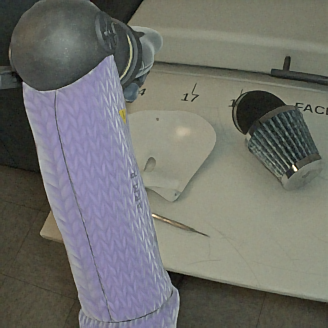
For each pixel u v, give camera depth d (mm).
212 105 717
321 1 711
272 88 719
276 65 696
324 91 698
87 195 295
